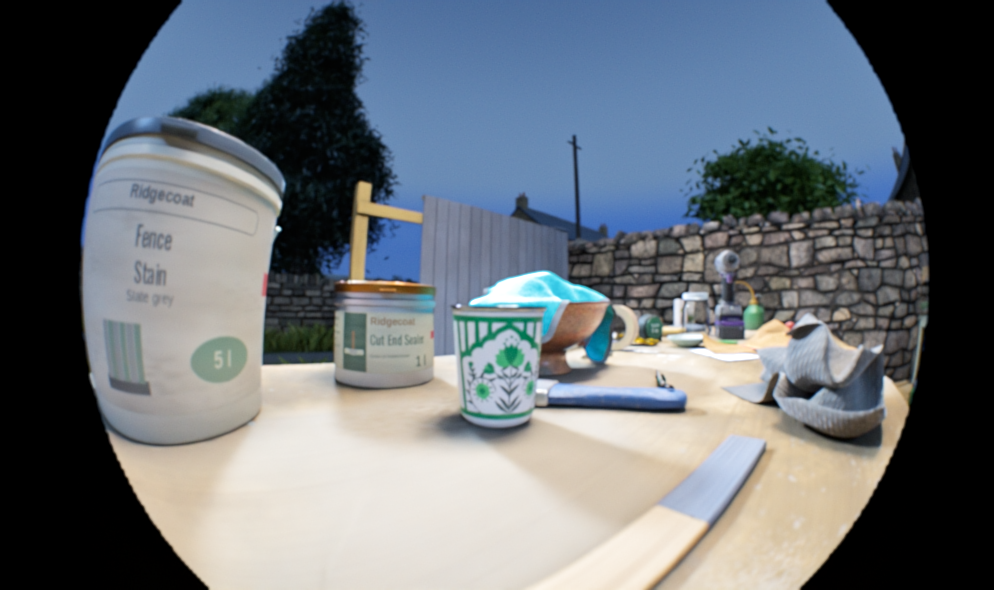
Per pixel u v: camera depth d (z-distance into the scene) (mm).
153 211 113
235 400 174
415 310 370
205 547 53
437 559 93
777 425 186
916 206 926
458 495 142
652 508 115
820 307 2007
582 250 3957
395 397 311
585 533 110
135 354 101
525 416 239
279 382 315
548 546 103
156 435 104
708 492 117
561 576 79
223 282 166
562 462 180
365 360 336
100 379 70
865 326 1608
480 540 107
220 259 163
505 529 115
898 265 1309
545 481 157
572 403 287
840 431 120
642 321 821
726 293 831
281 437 179
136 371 100
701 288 2867
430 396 323
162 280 122
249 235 190
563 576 79
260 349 224
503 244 3322
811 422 148
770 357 251
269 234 225
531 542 106
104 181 75
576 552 98
